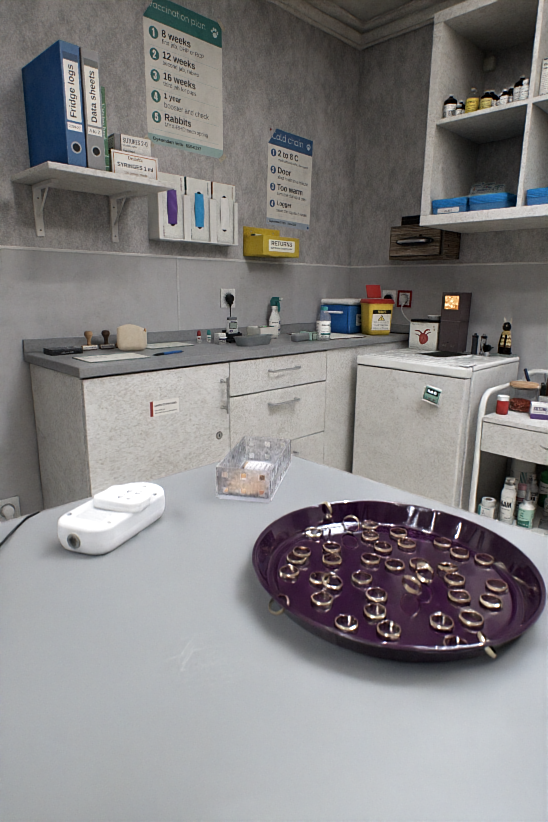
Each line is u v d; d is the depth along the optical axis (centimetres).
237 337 203.8
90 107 149.7
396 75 253.8
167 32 192.0
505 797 29.0
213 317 228.9
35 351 176.7
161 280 207.6
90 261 186.1
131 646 40.8
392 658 38.7
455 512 66.0
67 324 184.2
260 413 200.9
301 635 42.3
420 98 247.0
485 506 203.8
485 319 240.6
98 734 32.8
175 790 29.2
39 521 62.0
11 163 163.5
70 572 51.1
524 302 227.2
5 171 162.7
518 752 31.9
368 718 34.2
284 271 254.6
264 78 226.7
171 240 203.0
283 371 201.1
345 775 30.2
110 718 34.0
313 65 245.4
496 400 218.9
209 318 227.5
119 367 154.3
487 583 48.8
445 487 207.9
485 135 218.4
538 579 46.6
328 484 74.8
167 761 31.0
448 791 29.3
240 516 64.1
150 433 167.2
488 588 48.5
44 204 172.4
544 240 218.2
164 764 30.8
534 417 191.7
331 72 254.5
